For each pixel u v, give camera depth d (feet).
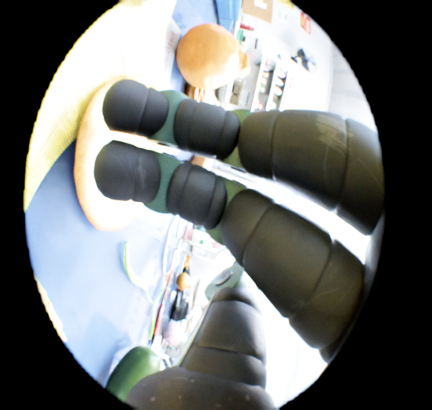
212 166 6.051
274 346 3.043
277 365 1.790
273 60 2.664
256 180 5.500
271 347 3.193
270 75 3.247
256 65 3.183
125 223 0.204
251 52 2.816
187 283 1.378
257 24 1.527
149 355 0.174
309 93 2.749
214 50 0.168
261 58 2.778
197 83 0.273
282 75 2.688
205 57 0.184
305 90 2.792
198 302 11.195
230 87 3.229
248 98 4.322
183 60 0.199
